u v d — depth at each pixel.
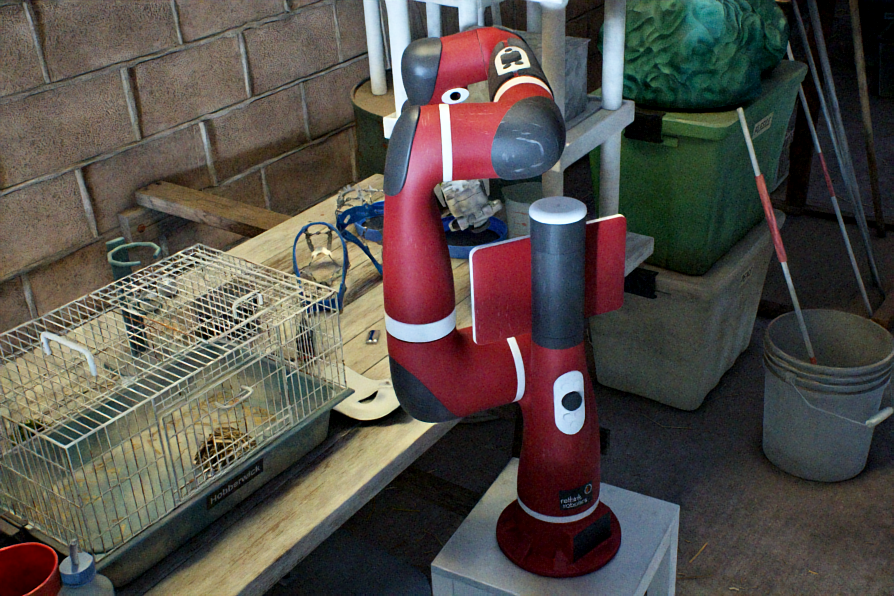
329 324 2.074
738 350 3.349
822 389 2.669
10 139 2.508
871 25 5.796
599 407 3.154
